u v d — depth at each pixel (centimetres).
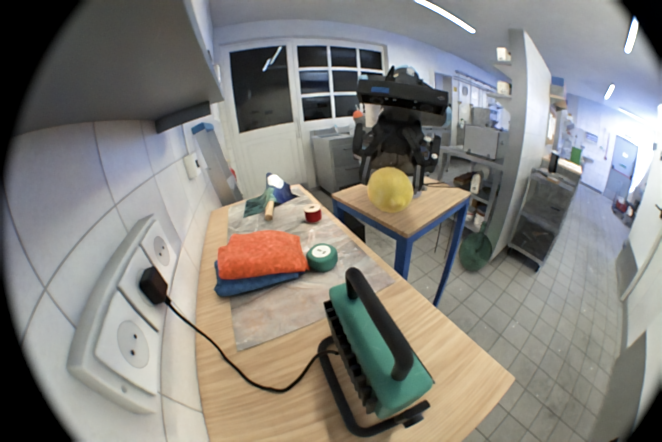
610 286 84.7
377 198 25.0
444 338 29.8
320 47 240.7
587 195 285.8
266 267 41.2
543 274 133.6
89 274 8.8
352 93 303.7
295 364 27.9
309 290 42.1
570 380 48.1
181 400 14.9
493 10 110.6
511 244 155.9
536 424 38.6
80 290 6.7
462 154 154.7
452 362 25.6
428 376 13.0
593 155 287.1
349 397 22.9
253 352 29.2
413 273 163.1
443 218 65.2
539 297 114.8
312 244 56.4
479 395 19.3
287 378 25.5
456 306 128.7
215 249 56.9
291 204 80.6
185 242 44.5
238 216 75.4
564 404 37.4
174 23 5.4
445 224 223.0
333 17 199.1
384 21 215.7
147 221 21.9
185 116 36.7
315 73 719.0
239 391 22.4
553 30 80.0
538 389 57.1
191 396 17.8
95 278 9.8
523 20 99.8
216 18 122.5
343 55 263.8
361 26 234.2
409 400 11.6
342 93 295.9
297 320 35.5
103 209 13.6
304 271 44.7
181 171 52.2
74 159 6.9
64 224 5.7
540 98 101.8
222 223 71.9
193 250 49.0
